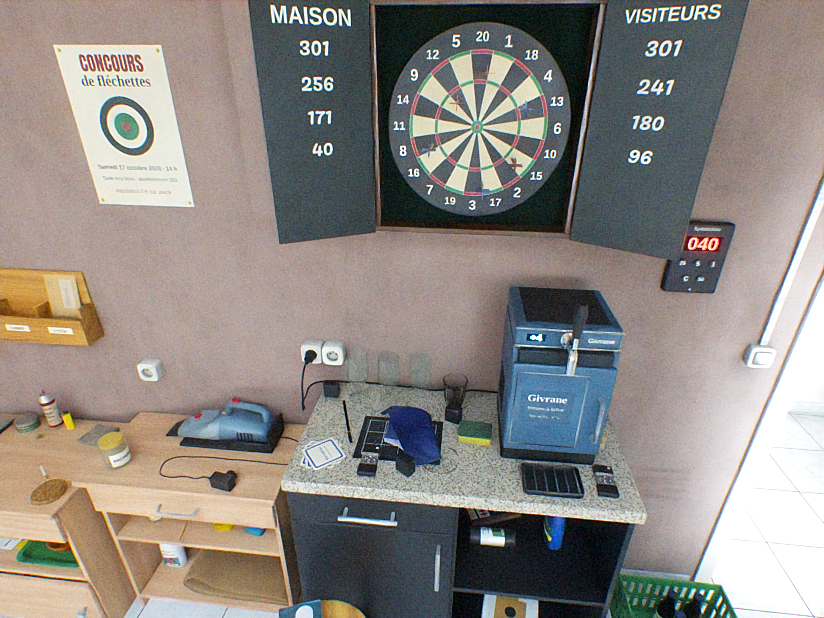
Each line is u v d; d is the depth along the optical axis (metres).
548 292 1.263
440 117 1.164
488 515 1.608
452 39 1.087
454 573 1.370
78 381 1.757
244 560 1.855
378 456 1.277
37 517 1.407
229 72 1.219
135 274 1.522
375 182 1.230
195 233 1.434
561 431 1.208
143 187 1.383
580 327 1.010
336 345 1.527
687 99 0.971
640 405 1.537
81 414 1.832
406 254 1.390
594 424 1.187
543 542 1.535
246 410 1.617
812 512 2.222
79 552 1.543
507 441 1.242
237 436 1.573
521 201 1.235
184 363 1.664
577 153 1.145
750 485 1.618
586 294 1.253
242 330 1.574
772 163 1.176
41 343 1.694
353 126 1.136
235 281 1.493
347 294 1.471
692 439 1.574
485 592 1.391
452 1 1.034
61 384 1.773
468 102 1.143
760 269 1.297
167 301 1.555
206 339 1.607
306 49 1.028
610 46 1.018
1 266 1.564
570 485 1.205
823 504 2.264
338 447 1.319
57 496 1.452
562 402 1.167
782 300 1.318
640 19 0.969
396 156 1.218
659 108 1.005
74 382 1.761
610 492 1.171
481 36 1.078
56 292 1.566
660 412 1.540
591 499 1.170
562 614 1.721
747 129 1.149
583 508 1.148
